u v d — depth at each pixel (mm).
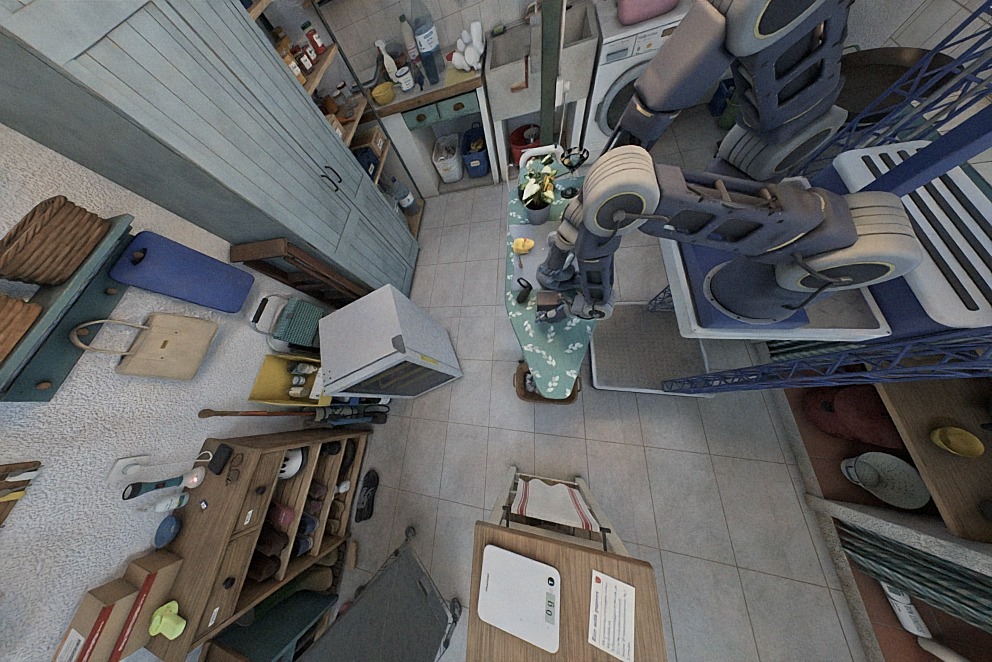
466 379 1770
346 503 1608
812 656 950
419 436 1710
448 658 1240
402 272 2043
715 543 1132
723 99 1919
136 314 962
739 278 446
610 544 716
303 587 1423
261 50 997
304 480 1321
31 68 574
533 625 589
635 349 1372
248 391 1335
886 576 867
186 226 1103
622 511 1264
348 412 1811
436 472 1589
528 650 588
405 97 1815
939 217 427
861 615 929
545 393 767
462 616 1285
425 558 1429
